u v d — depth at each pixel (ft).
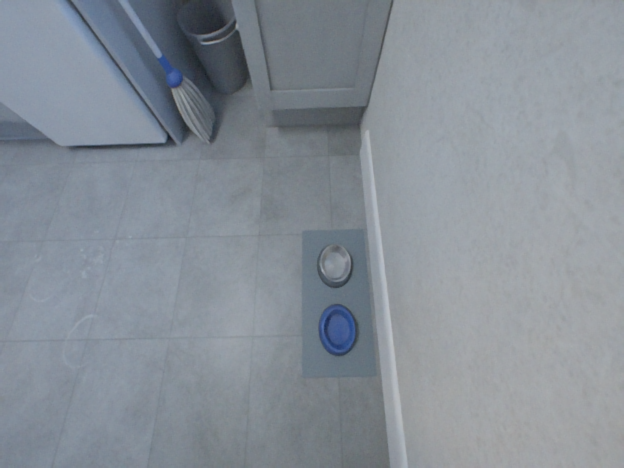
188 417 2.351
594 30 0.604
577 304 0.653
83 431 2.330
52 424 2.355
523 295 0.820
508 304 0.884
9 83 2.481
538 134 0.757
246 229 3.001
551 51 0.712
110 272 2.853
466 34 1.097
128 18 2.470
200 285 2.779
